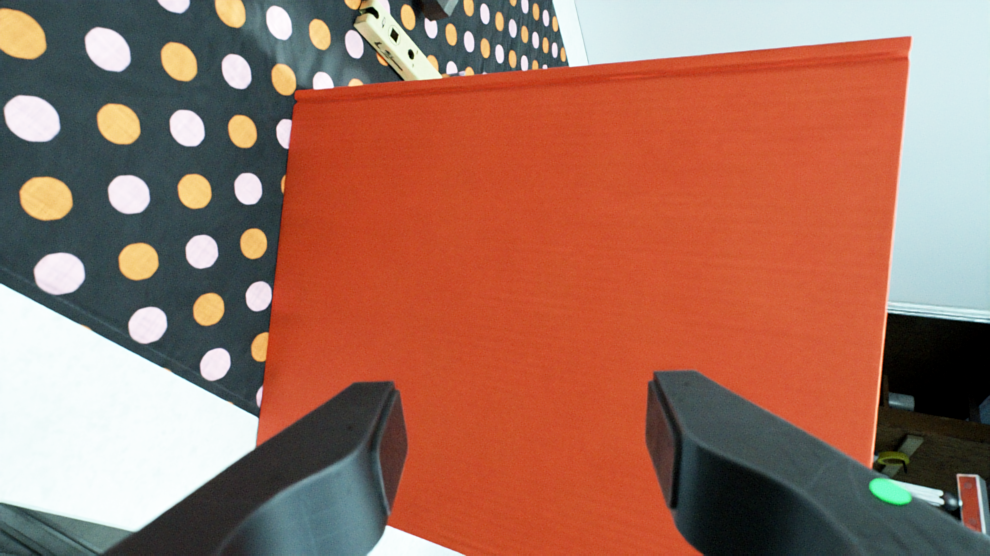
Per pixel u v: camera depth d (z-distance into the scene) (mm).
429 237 277
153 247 260
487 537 252
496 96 264
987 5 594
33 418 223
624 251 231
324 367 303
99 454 247
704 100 220
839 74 199
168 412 275
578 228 241
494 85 267
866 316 191
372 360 289
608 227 235
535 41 638
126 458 258
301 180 320
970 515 806
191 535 70
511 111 259
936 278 966
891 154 190
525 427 247
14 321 215
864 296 192
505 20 565
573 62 763
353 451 85
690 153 221
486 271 261
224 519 72
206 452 296
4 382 214
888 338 5515
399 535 474
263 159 312
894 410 2101
